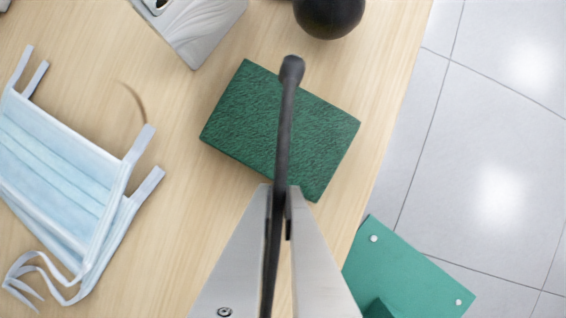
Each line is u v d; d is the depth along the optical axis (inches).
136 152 11.02
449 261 40.43
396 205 40.69
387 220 40.59
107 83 11.66
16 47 11.69
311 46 11.82
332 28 9.69
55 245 11.18
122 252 11.37
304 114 10.38
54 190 11.00
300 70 7.13
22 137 11.06
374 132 11.70
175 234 11.44
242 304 3.39
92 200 11.02
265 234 5.37
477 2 42.21
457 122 41.30
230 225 11.48
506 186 41.00
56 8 11.79
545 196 41.01
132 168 10.95
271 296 7.10
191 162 11.57
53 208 11.05
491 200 40.88
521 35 42.10
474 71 41.72
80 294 11.01
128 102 11.64
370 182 11.62
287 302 11.38
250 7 11.86
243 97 10.41
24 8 11.78
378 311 36.77
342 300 3.57
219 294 3.49
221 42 11.78
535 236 40.72
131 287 11.31
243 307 3.35
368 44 11.85
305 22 9.85
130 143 11.57
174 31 8.71
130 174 11.51
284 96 6.44
